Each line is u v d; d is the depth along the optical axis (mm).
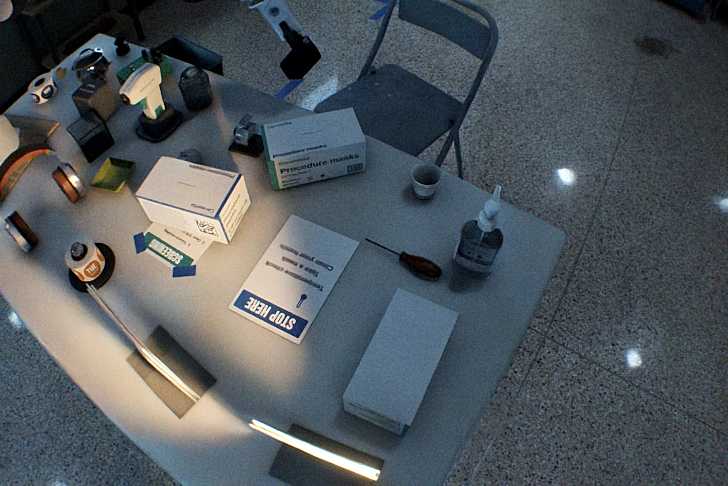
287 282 829
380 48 2388
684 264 1704
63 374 1456
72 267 779
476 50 1354
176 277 835
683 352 1501
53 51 1985
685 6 2924
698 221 1824
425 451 680
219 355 759
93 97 984
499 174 1931
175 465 658
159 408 707
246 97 1088
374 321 794
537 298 817
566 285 1660
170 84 1128
